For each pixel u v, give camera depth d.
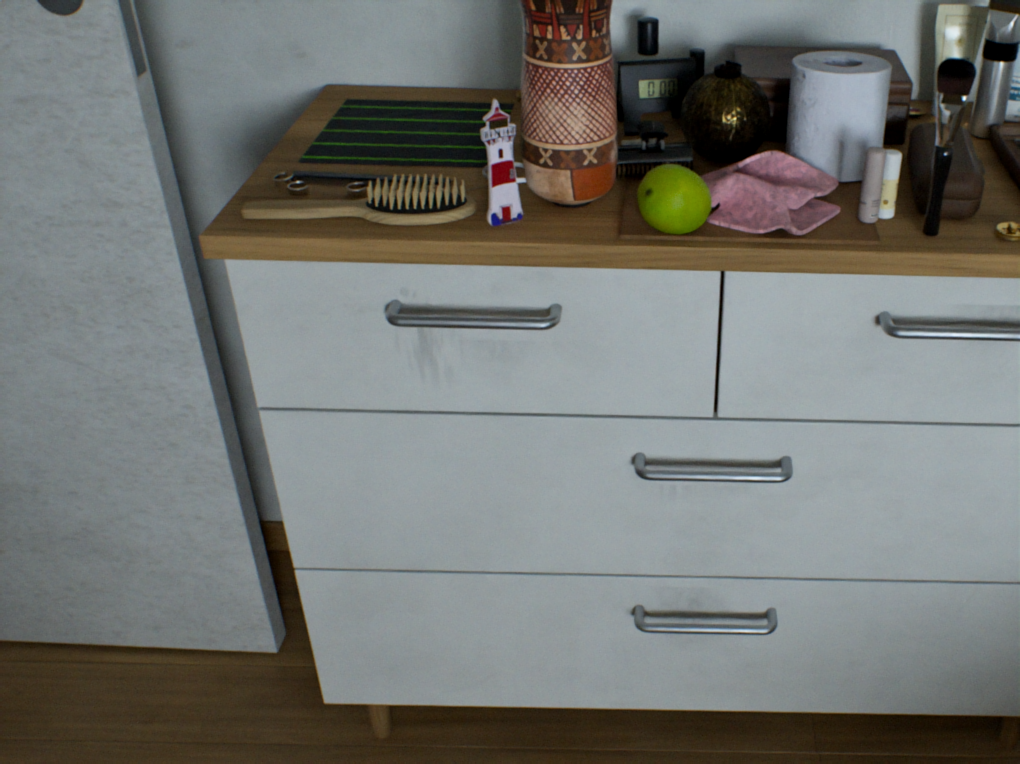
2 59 1.160
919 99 1.428
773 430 1.183
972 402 1.163
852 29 1.379
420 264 1.074
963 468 1.211
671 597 1.318
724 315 1.105
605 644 1.362
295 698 1.584
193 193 1.501
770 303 1.098
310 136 1.260
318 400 1.162
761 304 1.098
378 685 1.403
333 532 1.263
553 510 1.244
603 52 1.027
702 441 1.191
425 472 1.215
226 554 1.537
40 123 1.198
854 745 1.540
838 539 1.268
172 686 1.596
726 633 1.298
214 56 1.398
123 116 1.190
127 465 1.456
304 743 1.519
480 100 1.377
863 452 1.199
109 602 1.597
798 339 1.121
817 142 1.158
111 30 1.139
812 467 1.211
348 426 1.181
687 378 1.147
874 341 1.122
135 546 1.535
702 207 1.028
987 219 1.118
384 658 1.376
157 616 1.609
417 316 1.069
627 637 1.355
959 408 1.167
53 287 1.311
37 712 1.551
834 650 1.367
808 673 1.390
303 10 1.367
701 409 1.168
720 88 1.164
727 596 1.317
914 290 1.089
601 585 1.308
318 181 1.150
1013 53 1.253
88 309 1.326
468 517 1.250
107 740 1.515
